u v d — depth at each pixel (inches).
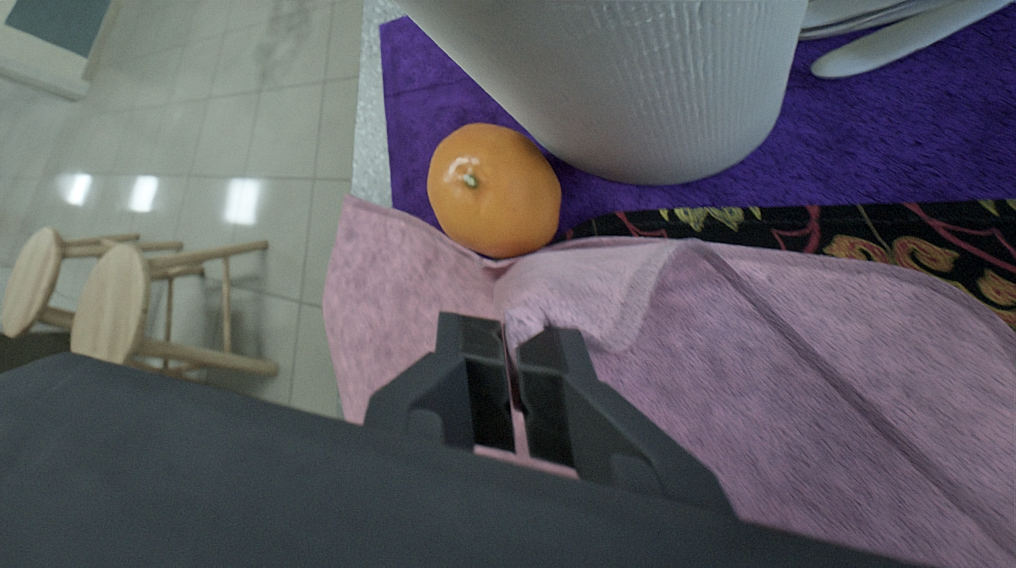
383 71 12.24
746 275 6.30
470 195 7.46
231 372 49.49
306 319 46.84
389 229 9.71
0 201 113.60
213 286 56.81
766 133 6.72
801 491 5.14
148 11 110.55
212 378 50.66
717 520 2.06
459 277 8.45
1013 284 5.08
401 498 2.26
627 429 2.83
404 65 11.89
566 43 3.73
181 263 46.01
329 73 61.41
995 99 5.76
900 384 5.19
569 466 3.33
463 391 3.56
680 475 2.52
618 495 2.20
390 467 2.42
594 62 3.96
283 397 44.54
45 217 94.20
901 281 5.50
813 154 6.53
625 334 3.82
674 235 7.02
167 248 62.23
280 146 60.82
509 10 3.45
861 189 6.11
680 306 6.47
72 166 97.32
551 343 3.69
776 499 5.20
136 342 38.23
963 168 5.67
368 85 12.54
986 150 5.63
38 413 3.03
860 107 6.46
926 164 5.87
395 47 12.37
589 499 2.18
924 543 4.50
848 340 5.54
